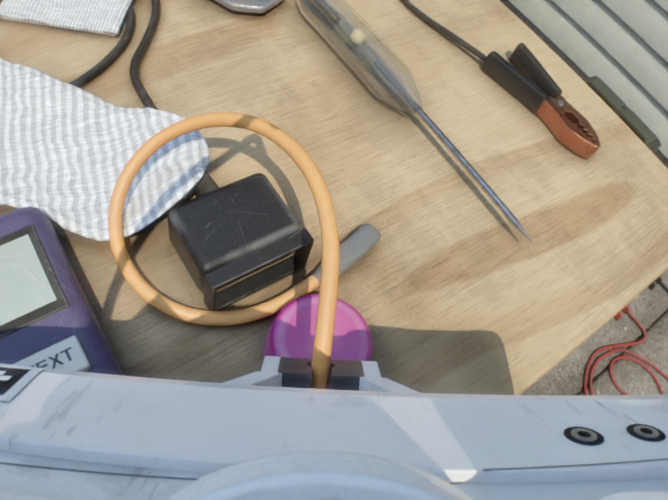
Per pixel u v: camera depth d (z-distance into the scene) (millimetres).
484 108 319
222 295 227
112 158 245
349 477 67
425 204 274
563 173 306
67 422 102
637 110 1490
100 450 94
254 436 104
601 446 104
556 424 114
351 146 283
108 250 228
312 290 232
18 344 181
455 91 321
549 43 1651
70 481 87
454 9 366
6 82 250
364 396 125
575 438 107
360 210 264
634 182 317
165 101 275
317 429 109
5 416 101
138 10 305
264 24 319
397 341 234
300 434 106
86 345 186
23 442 93
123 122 254
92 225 223
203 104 279
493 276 261
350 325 216
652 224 303
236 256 215
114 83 275
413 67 325
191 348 215
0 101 245
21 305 186
